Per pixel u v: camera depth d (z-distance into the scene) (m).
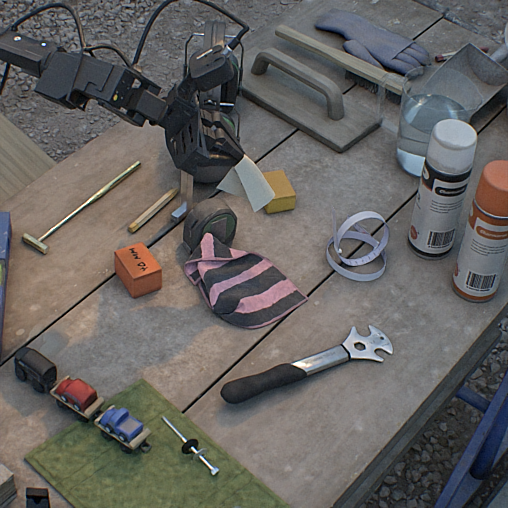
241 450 1.394
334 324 1.554
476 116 1.915
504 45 1.987
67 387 1.381
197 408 1.436
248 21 3.495
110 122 3.095
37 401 1.425
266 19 3.505
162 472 1.357
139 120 1.422
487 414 2.069
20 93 3.161
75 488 1.331
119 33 3.397
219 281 1.559
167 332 1.524
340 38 2.053
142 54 3.328
